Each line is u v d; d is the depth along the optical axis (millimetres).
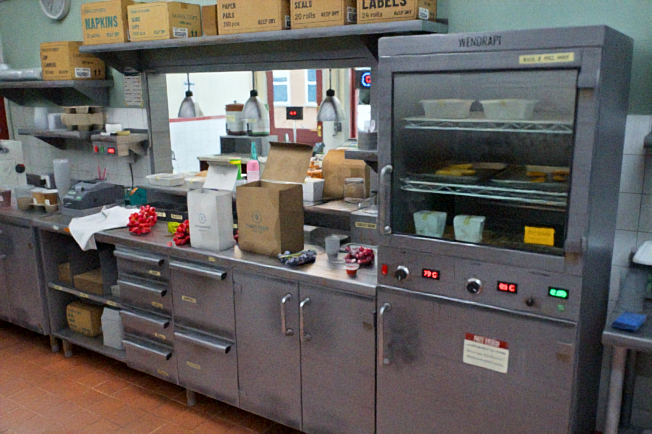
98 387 3289
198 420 2949
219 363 2779
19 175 4228
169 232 3077
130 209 3327
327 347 2396
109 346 3404
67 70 3645
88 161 4171
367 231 2709
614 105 1902
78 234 3172
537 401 1899
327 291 2340
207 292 2728
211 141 8196
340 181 3128
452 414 2083
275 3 2722
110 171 4056
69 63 3619
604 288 2233
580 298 1765
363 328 2279
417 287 2064
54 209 3635
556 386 1855
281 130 8781
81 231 3168
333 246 2534
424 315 2066
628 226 2329
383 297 2146
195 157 7973
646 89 2202
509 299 1887
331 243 2533
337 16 2557
